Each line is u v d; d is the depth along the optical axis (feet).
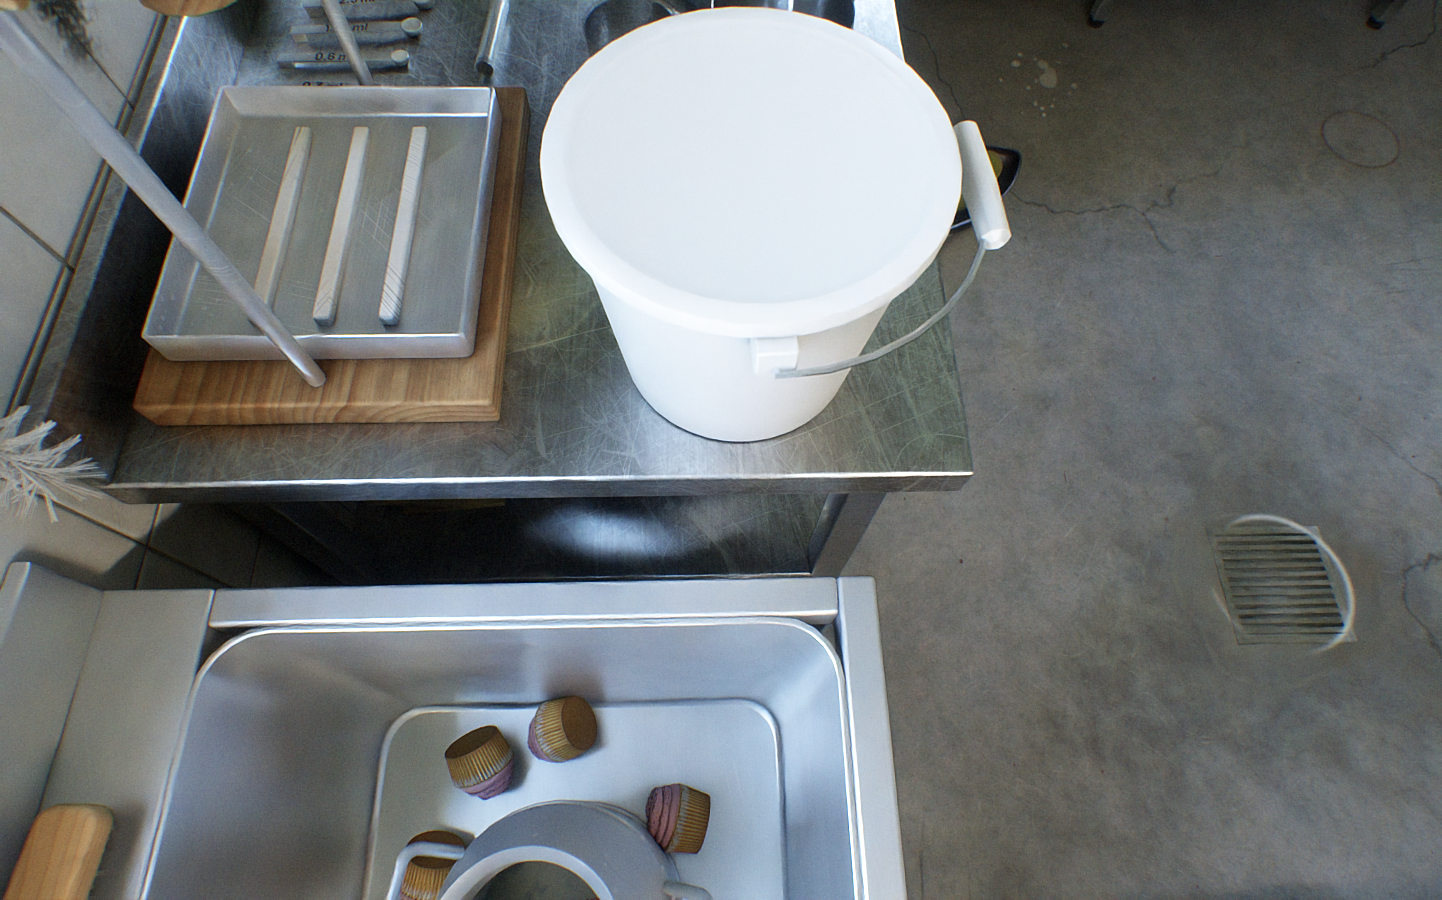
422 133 2.048
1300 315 5.710
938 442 1.903
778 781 2.689
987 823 4.291
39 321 1.707
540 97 2.307
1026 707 4.543
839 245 1.336
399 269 1.877
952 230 5.607
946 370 1.983
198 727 1.750
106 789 1.660
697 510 3.068
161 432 1.845
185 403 1.769
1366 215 6.108
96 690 1.737
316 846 2.240
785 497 3.102
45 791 1.656
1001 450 5.191
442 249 1.947
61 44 1.780
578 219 1.331
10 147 1.645
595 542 3.003
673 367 1.551
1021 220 5.966
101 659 1.764
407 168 2.000
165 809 1.650
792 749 2.485
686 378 1.576
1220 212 6.071
